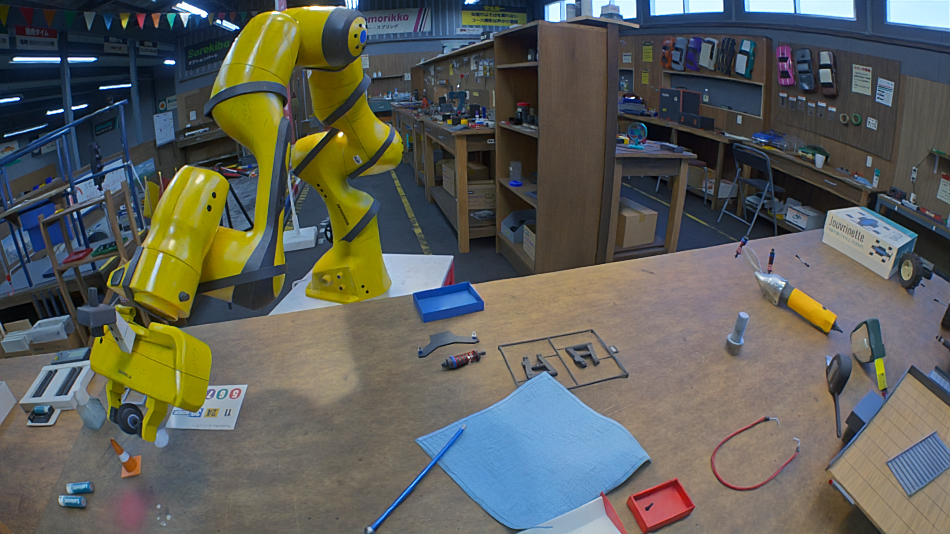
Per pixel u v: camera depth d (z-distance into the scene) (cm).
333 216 87.3
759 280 68.2
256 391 50.0
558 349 57.5
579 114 177.9
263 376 52.9
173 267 33.9
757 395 45.4
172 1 409.2
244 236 46.0
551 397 48.7
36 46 189.6
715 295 70.2
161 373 29.4
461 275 242.5
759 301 67.2
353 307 70.2
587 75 169.9
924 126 146.5
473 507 35.7
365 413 47.6
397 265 110.6
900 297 62.7
